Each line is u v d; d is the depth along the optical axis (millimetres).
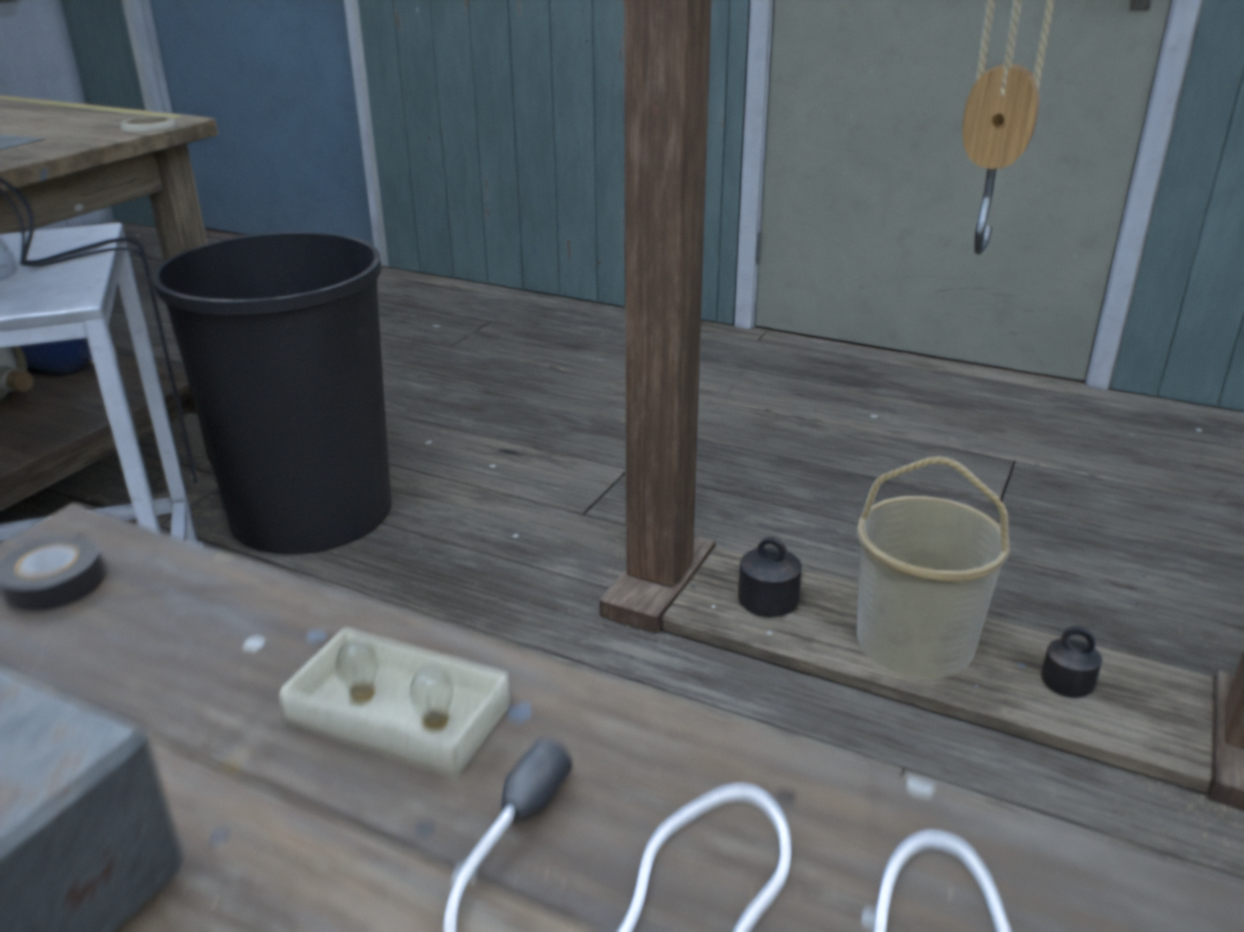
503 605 2012
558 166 3279
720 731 574
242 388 1967
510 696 600
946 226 2841
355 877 492
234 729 579
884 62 2730
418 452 2552
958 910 473
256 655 634
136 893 464
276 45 3649
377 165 3592
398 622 661
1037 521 2256
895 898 479
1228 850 1493
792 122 2905
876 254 2961
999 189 2740
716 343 3131
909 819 519
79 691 607
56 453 2070
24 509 2336
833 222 2977
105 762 436
